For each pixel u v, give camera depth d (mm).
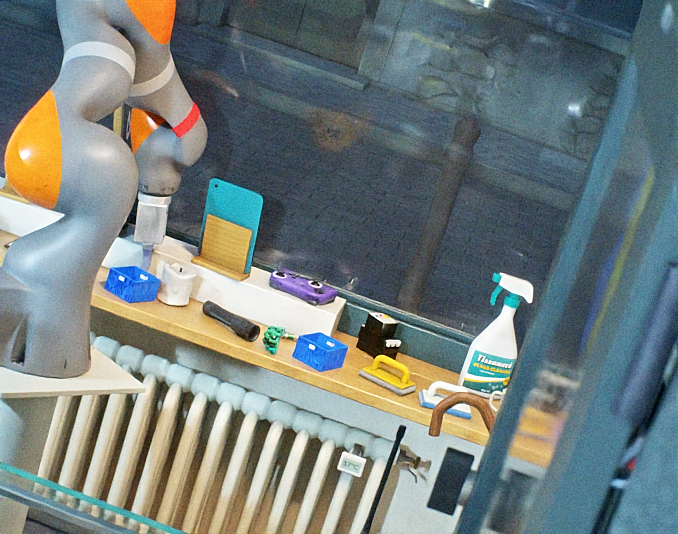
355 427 3670
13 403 3021
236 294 3607
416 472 3671
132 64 3087
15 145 2912
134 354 3583
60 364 2988
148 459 3585
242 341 3466
